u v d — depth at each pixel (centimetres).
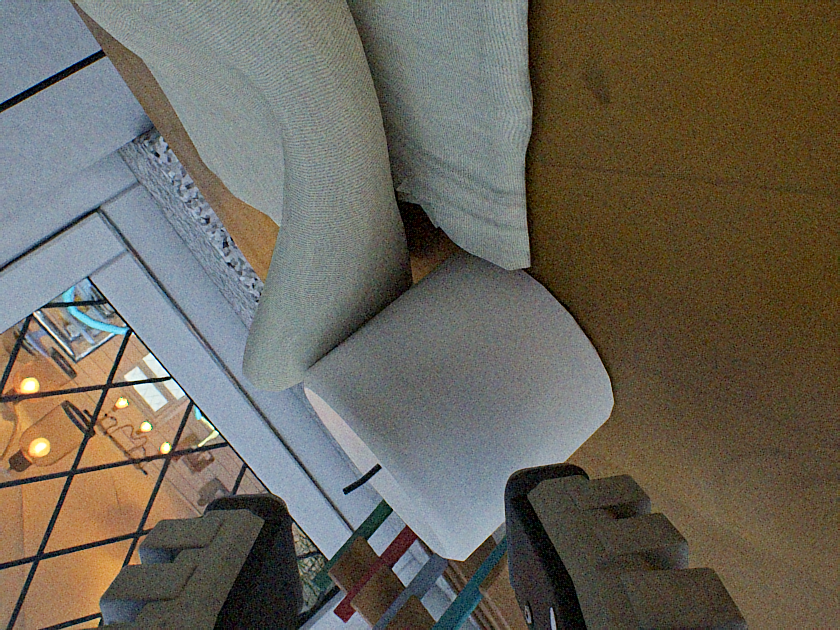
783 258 8.0
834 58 6.0
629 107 8.4
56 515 84.5
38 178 56.4
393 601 66.7
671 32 7.2
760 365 9.5
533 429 12.5
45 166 56.4
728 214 8.2
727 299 9.2
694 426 12.0
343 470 104.8
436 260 16.6
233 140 20.4
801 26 6.1
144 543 9.7
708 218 8.5
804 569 12.2
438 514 11.8
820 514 10.7
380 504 74.0
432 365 12.3
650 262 10.0
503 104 9.5
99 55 53.1
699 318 9.9
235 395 90.8
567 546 9.0
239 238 37.3
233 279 67.1
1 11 52.3
